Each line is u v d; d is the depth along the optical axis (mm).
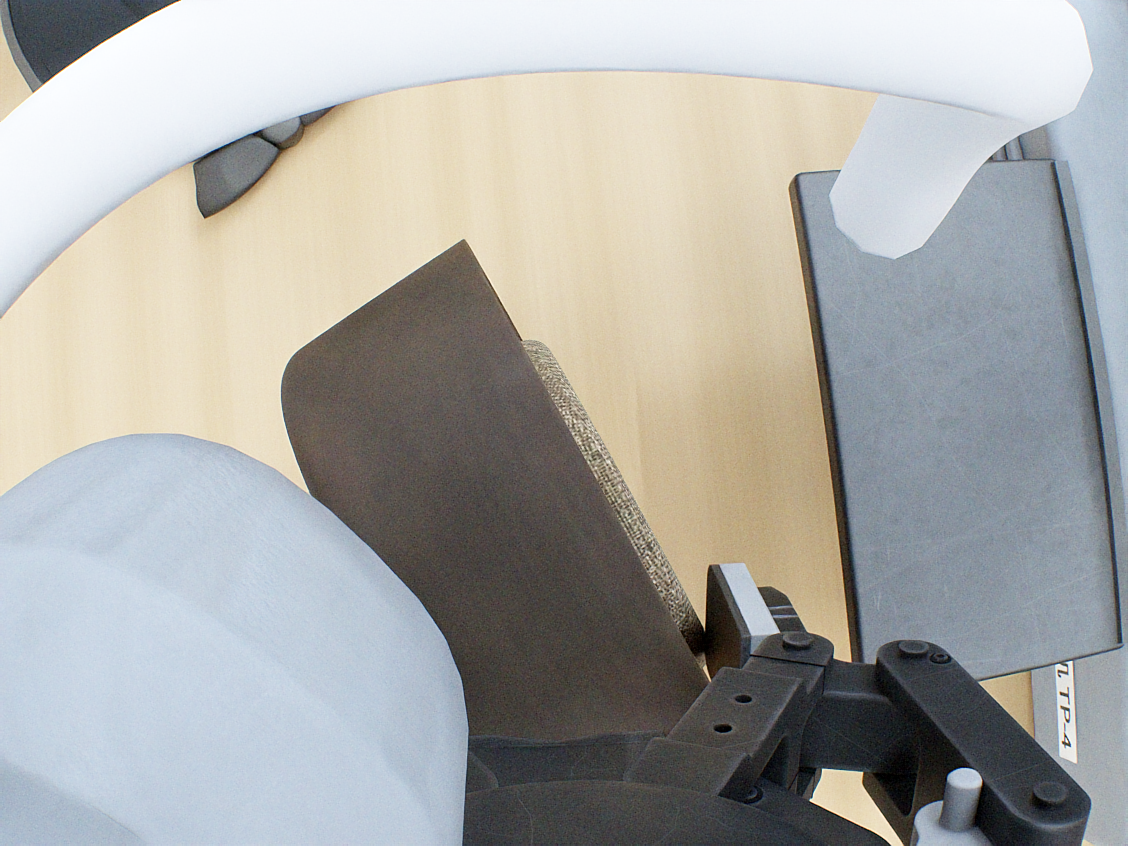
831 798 315
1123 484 255
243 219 327
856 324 256
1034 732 318
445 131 330
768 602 215
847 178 65
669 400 324
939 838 140
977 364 256
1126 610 249
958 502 253
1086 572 252
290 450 322
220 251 326
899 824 168
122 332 324
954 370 255
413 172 329
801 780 179
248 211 327
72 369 322
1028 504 253
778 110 332
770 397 325
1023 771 140
